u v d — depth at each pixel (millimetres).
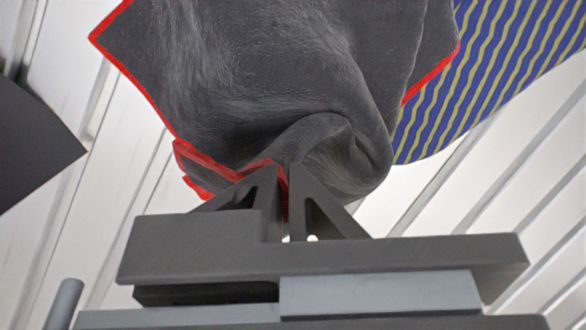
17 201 168
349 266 76
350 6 189
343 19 190
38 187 180
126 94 207
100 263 257
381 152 178
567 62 221
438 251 77
